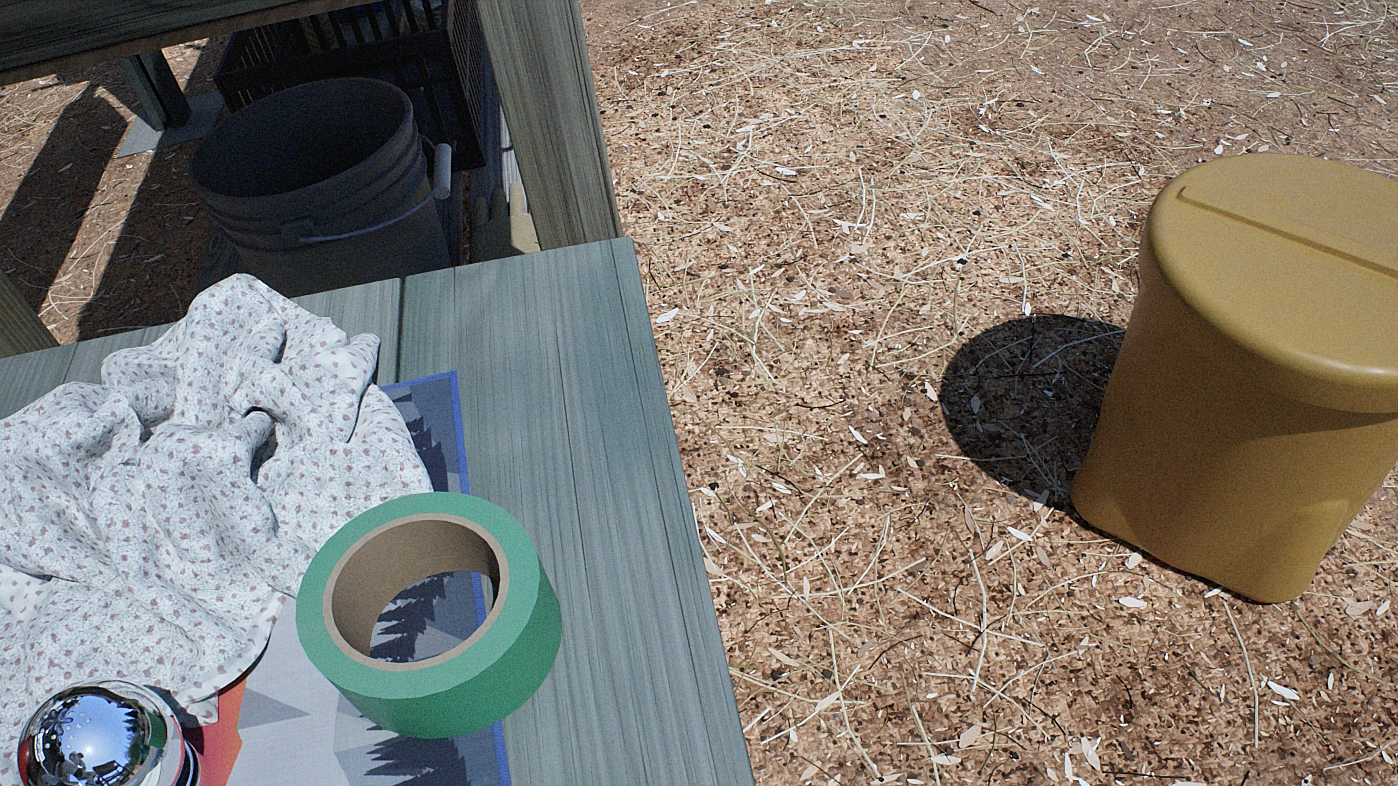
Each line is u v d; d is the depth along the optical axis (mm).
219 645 422
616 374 561
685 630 445
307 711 425
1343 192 920
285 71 1139
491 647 392
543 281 622
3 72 663
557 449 525
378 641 449
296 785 400
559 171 762
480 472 518
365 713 409
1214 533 995
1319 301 814
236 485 434
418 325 603
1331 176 939
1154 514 1040
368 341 561
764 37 2012
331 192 913
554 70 693
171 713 378
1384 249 857
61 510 474
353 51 1139
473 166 1303
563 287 617
